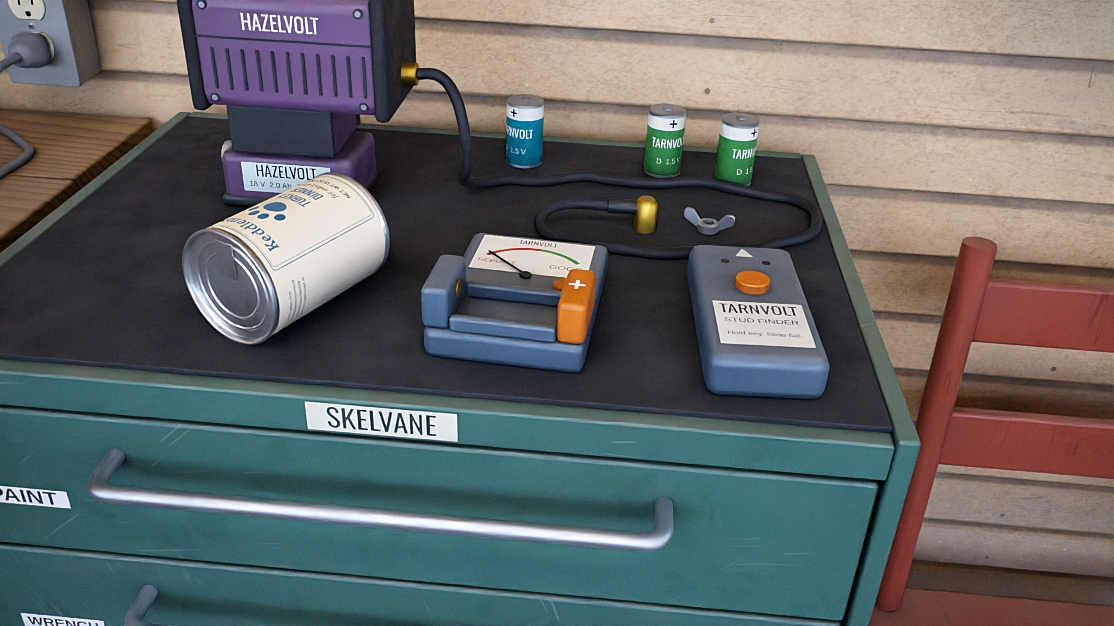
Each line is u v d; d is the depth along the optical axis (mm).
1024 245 990
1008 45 891
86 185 801
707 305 615
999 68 908
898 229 994
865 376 604
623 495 588
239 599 664
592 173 843
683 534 600
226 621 676
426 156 883
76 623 691
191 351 598
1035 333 898
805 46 915
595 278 604
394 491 602
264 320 590
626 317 654
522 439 572
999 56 904
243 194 769
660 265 719
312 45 691
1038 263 998
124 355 592
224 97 717
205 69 707
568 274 600
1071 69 904
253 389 574
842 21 894
